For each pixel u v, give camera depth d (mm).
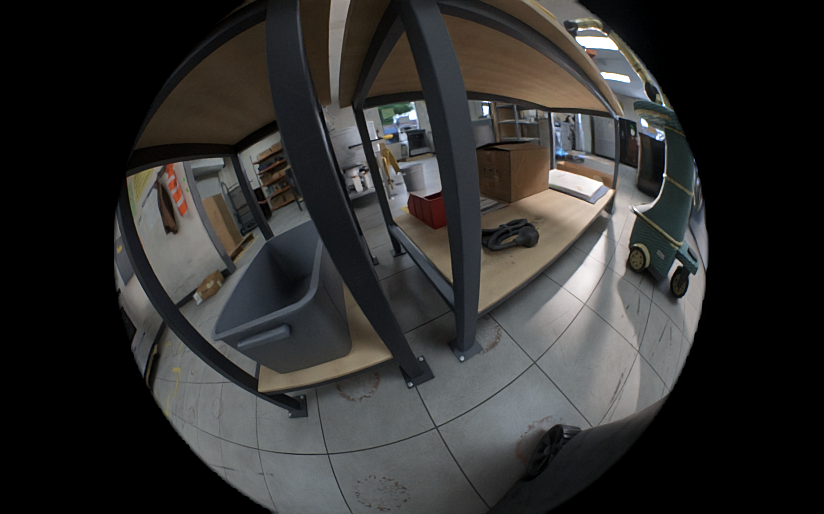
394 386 422
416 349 517
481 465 176
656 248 248
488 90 682
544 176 814
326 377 293
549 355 365
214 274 1175
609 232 669
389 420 332
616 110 337
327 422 323
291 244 585
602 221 774
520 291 598
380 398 393
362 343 361
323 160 141
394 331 286
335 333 294
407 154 5599
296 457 192
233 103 198
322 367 315
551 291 546
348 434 295
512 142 820
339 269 198
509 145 754
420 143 6002
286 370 289
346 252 192
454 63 130
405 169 1914
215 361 170
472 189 218
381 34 158
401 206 1692
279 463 146
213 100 123
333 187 157
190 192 817
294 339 250
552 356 358
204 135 208
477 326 535
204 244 1121
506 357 416
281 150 4352
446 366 447
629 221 661
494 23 103
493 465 165
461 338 424
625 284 386
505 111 2468
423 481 164
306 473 148
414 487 149
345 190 751
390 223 911
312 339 267
